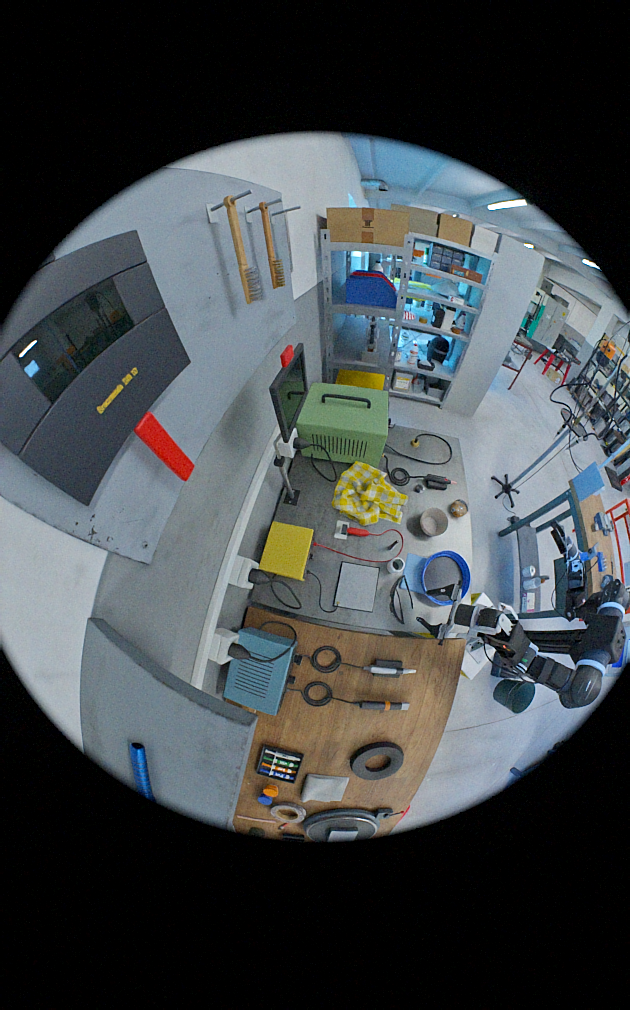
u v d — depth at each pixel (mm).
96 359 94
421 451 844
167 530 277
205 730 89
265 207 172
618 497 1347
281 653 428
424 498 741
